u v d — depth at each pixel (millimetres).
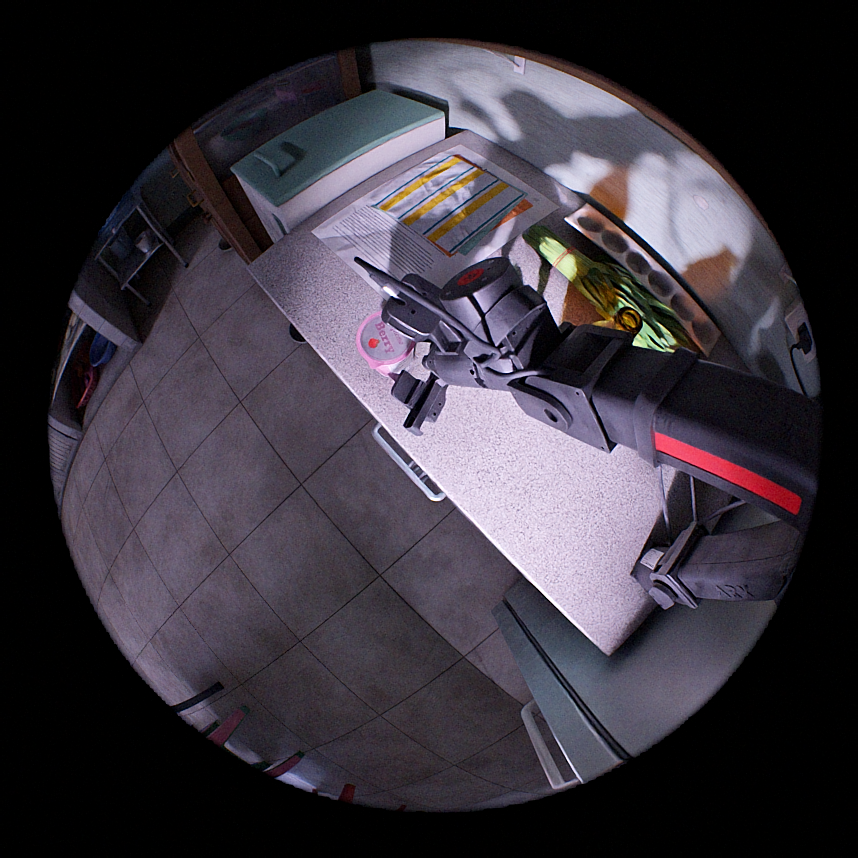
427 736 1058
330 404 1322
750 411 135
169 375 1366
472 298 262
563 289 520
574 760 264
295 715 1072
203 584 1187
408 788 974
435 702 1095
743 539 220
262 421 1314
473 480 467
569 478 465
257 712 1066
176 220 1464
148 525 1233
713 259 422
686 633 338
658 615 430
